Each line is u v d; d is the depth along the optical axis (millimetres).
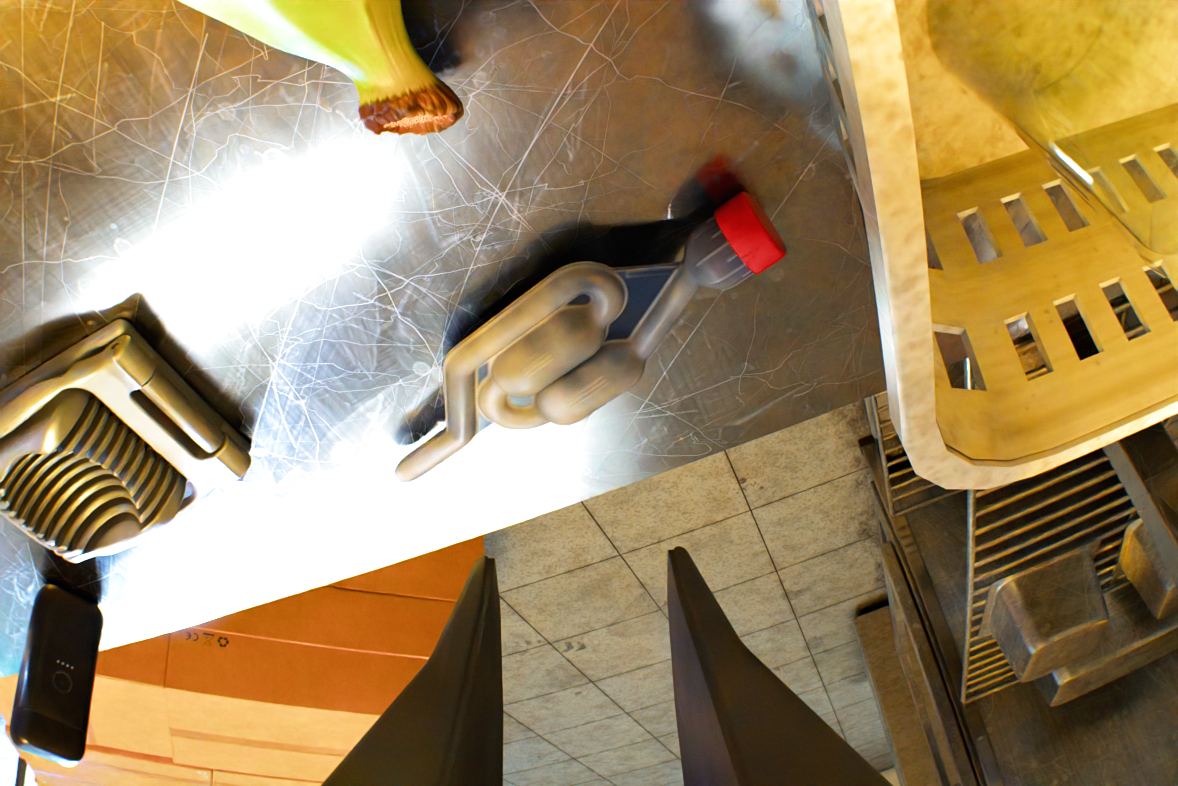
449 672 112
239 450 283
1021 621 904
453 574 1421
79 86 190
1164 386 191
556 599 1970
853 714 2939
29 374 255
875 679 2088
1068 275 217
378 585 1348
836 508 1860
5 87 184
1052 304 215
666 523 1800
